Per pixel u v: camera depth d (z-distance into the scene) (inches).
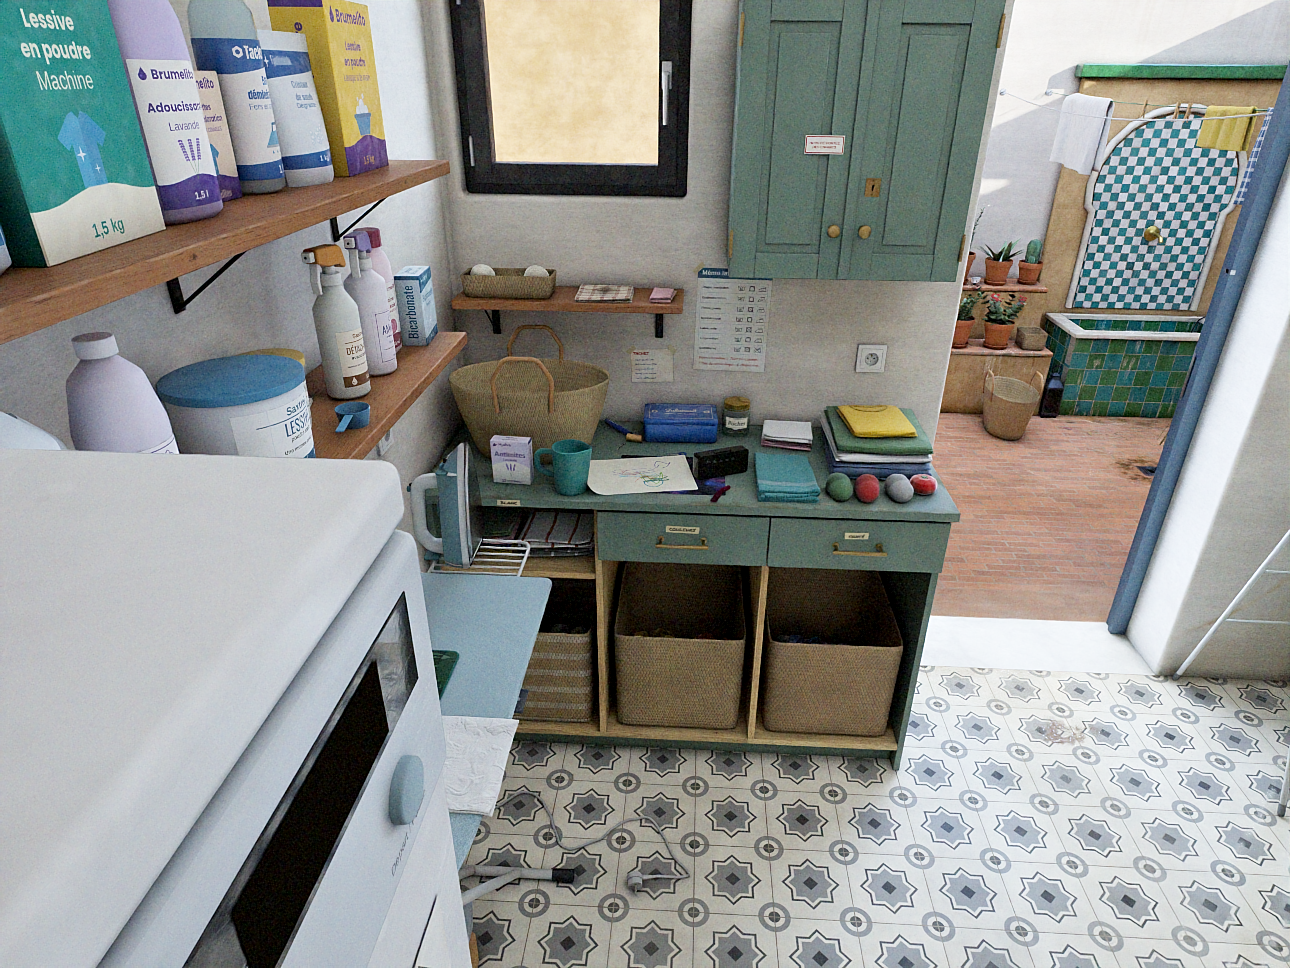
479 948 75.52
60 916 4.52
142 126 32.44
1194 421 103.51
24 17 25.84
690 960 74.67
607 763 95.94
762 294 90.19
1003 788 93.08
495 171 87.45
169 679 6.01
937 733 100.80
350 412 50.14
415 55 77.64
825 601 105.22
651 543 81.94
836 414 90.58
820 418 96.59
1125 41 177.74
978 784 93.57
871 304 90.06
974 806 90.74
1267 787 93.54
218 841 5.97
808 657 89.54
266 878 6.50
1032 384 192.58
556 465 79.23
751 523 80.23
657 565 104.26
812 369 93.87
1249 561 102.12
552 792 92.00
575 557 87.99
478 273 85.17
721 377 94.94
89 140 28.89
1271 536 100.34
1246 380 94.63
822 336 92.03
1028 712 104.28
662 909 79.21
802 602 105.52
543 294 85.19
